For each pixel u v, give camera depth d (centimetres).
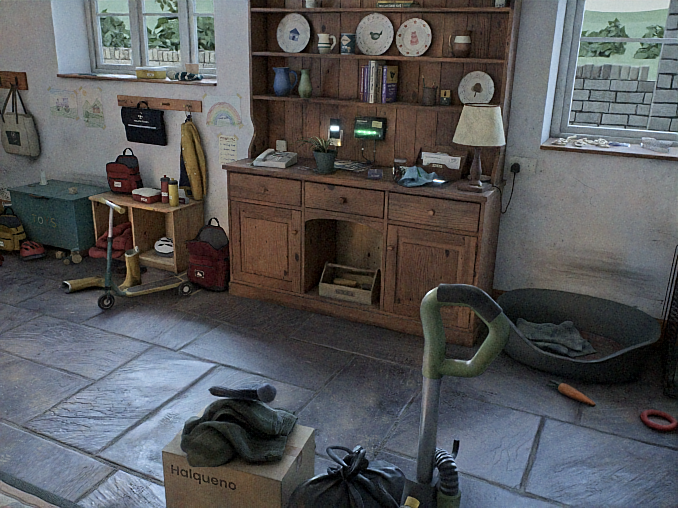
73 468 239.3
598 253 344.4
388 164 380.3
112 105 468.9
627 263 339.2
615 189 331.3
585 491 233.0
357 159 388.5
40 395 287.4
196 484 207.2
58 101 491.8
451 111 336.6
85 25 498.7
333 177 348.1
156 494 226.6
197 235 416.7
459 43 327.9
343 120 385.2
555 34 325.8
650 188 323.8
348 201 349.4
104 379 301.9
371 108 374.9
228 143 431.9
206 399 287.0
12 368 309.8
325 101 367.6
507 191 356.8
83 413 274.0
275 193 369.4
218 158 439.6
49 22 473.1
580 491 233.0
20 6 481.5
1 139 517.1
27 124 499.2
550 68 329.1
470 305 97.0
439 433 265.8
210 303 391.5
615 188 331.2
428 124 362.3
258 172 367.4
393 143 375.0
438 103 356.3
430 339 102.3
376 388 299.5
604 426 273.4
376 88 354.7
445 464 109.9
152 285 395.2
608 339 336.9
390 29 354.1
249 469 199.5
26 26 484.7
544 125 343.1
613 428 272.2
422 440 109.0
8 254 472.0
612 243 339.7
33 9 476.5
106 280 373.6
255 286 396.4
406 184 330.2
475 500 227.2
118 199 448.0
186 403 283.5
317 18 373.9
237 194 381.8
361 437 262.1
